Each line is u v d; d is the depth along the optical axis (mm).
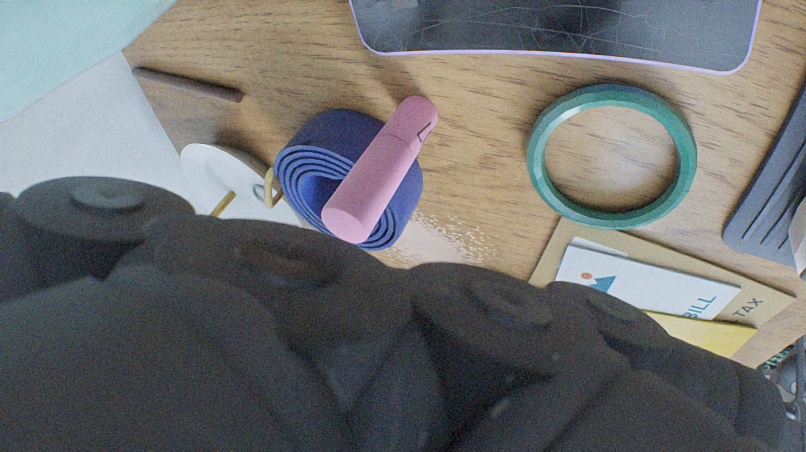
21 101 93
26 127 197
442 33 128
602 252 178
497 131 160
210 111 244
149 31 205
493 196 190
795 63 72
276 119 220
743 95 92
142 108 296
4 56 72
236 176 281
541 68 129
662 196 135
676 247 155
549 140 151
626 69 112
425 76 155
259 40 177
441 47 132
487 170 179
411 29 132
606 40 102
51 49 89
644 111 112
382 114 182
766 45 76
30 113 197
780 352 1008
